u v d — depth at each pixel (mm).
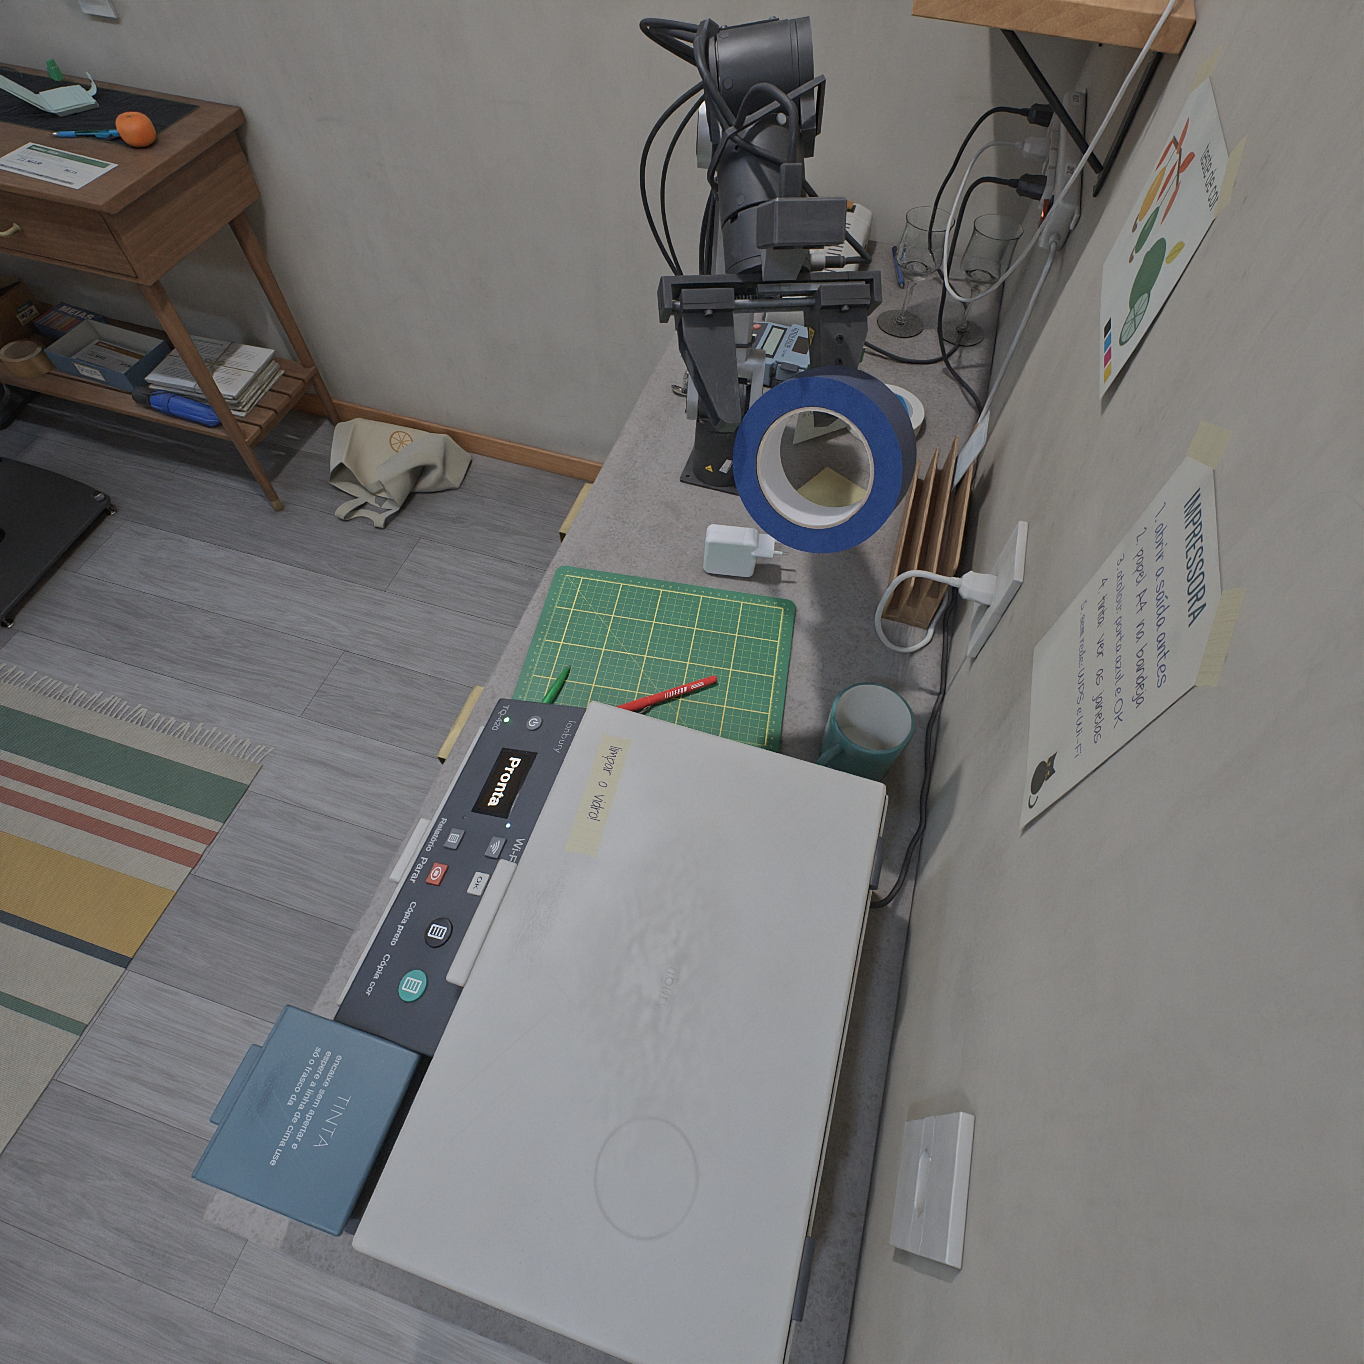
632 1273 436
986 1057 457
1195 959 284
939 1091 523
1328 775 243
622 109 1366
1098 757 414
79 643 1809
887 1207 566
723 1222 450
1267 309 367
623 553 978
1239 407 368
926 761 824
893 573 925
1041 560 633
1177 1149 265
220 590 1905
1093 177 846
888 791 810
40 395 2276
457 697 1759
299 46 1444
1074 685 478
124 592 1893
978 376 1194
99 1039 1361
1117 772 390
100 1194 1240
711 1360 417
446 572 1956
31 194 1384
